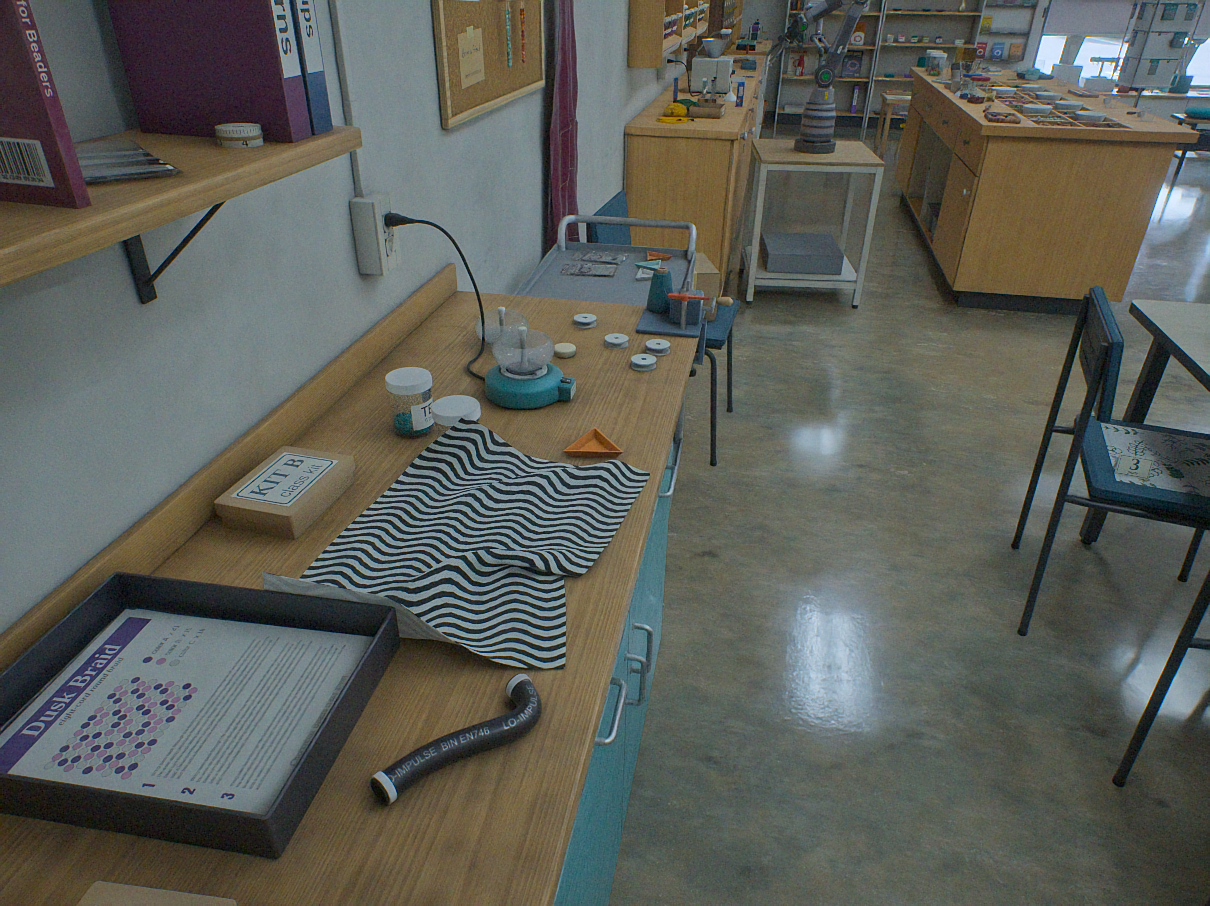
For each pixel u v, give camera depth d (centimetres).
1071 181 391.4
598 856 120.4
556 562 94.1
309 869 63.9
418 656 83.7
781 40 395.7
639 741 170.7
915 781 177.0
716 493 273.5
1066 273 412.0
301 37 81.1
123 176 67.3
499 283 213.4
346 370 134.1
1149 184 386.2
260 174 74.1
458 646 85.1
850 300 439.9
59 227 54.2
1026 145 387.3
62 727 73.8
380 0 135.5
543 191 245.6
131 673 79.5
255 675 79.4
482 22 178.3
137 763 70.6
